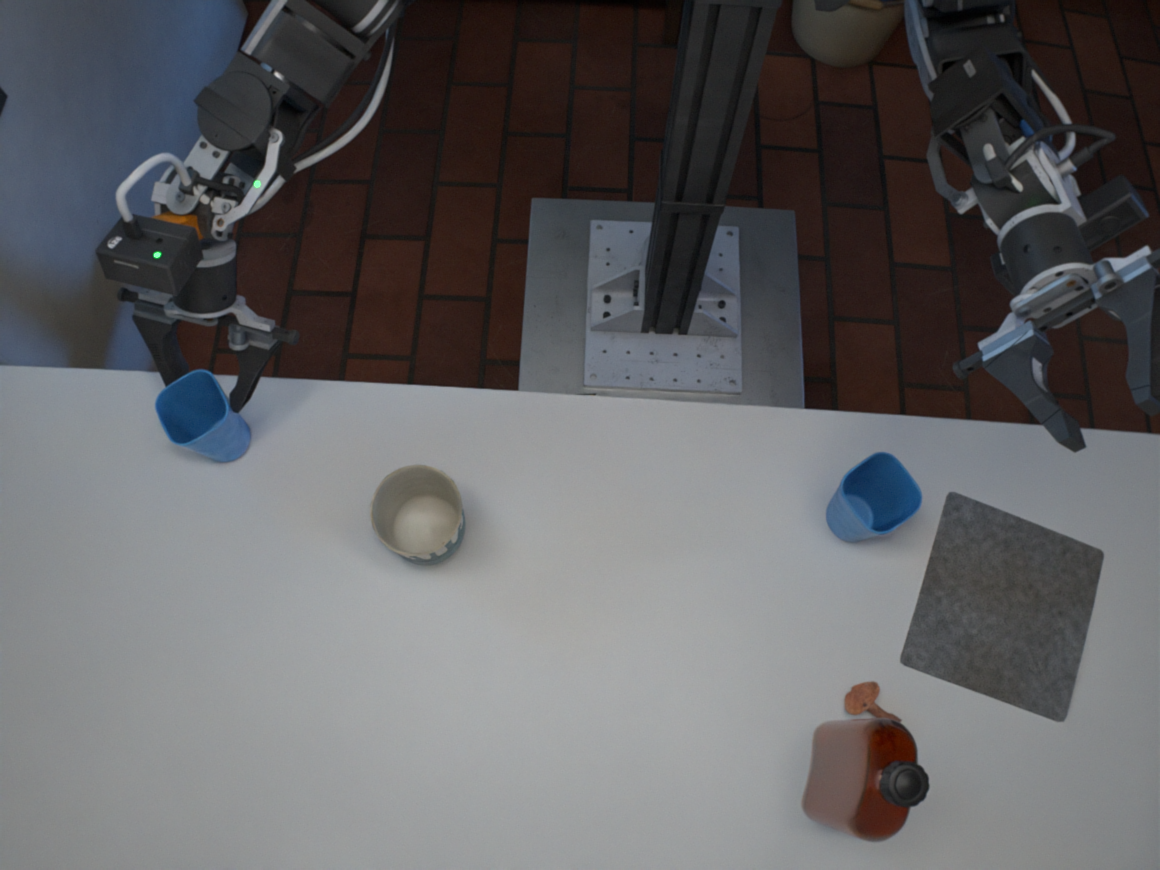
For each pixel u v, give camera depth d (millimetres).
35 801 792
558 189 1789
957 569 849
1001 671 818
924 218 1765
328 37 679
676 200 884
